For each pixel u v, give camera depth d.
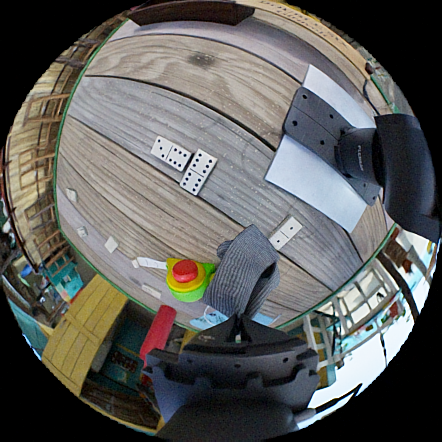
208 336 0.059
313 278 0.216
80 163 0.176
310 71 0.074
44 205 1.041
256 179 0.158
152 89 0.118
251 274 0.156
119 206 0.203
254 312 0.125
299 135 0.112
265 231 0.185
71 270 1.927
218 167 0.158
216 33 0.066
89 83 0.095
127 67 0.094
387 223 0.135
